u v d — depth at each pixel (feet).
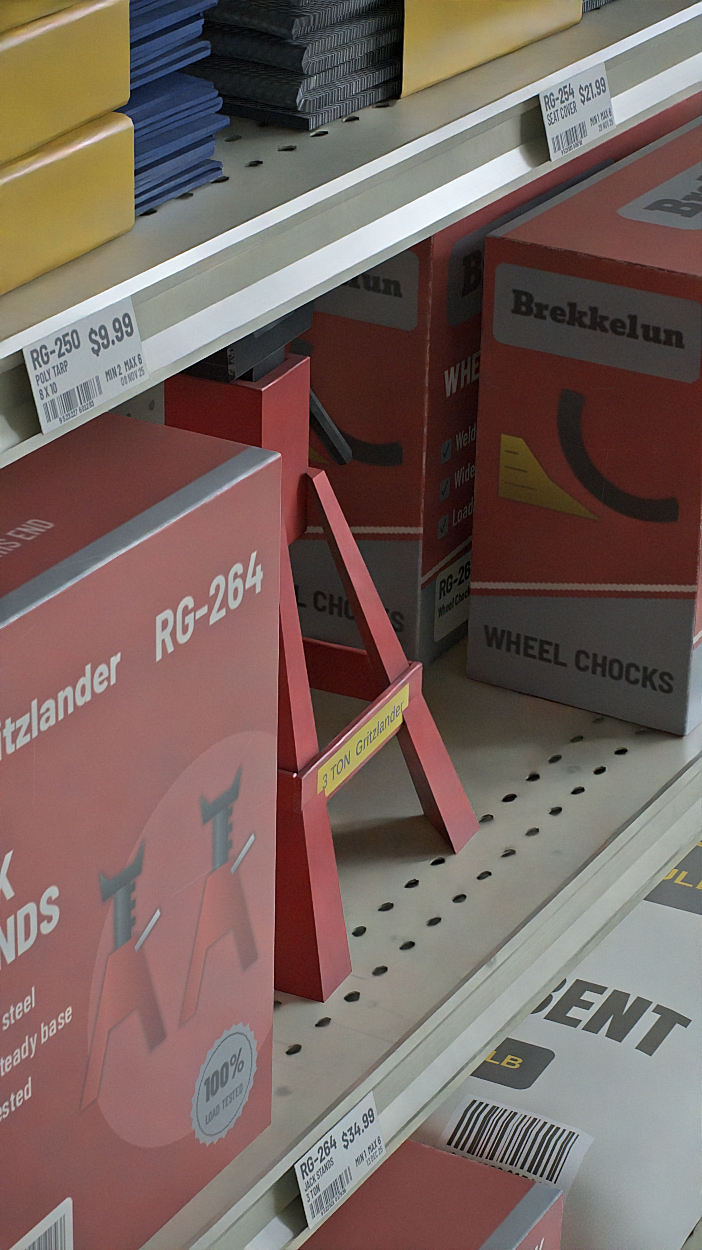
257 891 3.998
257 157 3.993
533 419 5.200
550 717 5.338
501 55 4.469
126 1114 3.821
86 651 3.482
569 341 5.111
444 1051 4.522
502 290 5.140
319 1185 4.180
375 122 4.154
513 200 5.366
